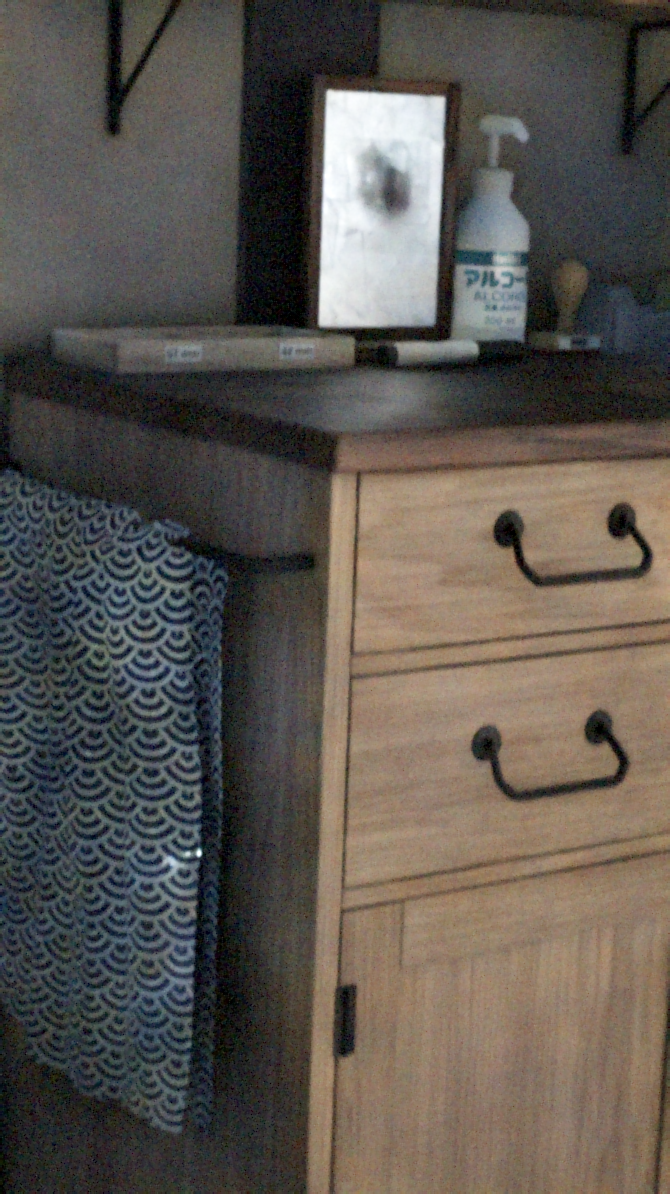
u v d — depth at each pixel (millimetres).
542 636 1380
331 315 1720
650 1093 1514
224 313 1736
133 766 1374
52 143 1630
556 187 1890
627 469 1392
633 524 1389
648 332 1859
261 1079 1393
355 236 1717
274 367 1609
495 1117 1440
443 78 1806
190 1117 1426
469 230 1747
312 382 1526
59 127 1630
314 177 1685
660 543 1418
